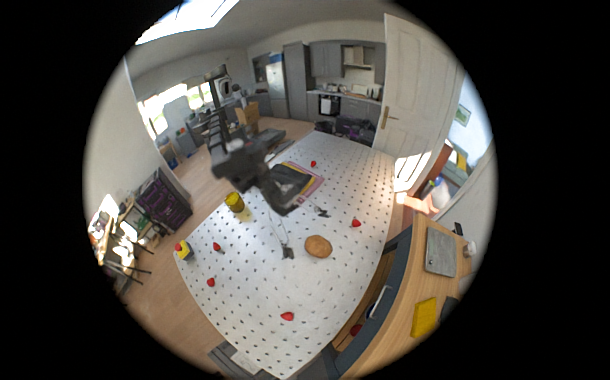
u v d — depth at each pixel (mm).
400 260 279
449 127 447
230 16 664
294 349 137
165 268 800
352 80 2176
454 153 1014
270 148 2415
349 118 2350
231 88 491
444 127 498
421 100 509
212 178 1961
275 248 426
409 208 1155
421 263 177
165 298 496
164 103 1850
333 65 1957
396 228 1033
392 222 1097
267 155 2216
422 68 300
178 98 2158
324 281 321
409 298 121
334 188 604
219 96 3314
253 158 261
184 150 2808
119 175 529
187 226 1296
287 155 837
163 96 1705
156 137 2148
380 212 469
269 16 971
